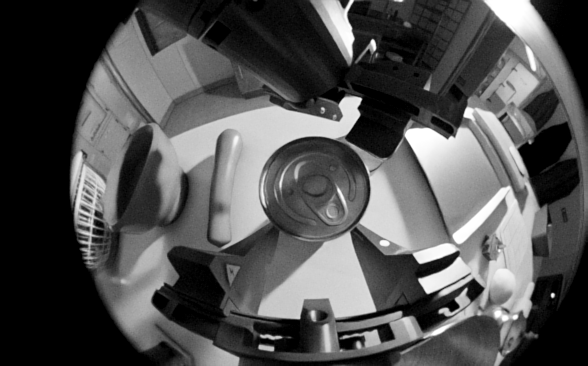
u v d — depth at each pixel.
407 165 0.224
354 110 0.262
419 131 0.264
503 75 1.864
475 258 0.164
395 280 0.057
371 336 0.067
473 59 1.498
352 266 0.154
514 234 0.188
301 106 0.084
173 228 0.132
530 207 0.248
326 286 0.140
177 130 1.154
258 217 0.164
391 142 0.074
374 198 0.193
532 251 0.168
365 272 0.088
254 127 0.220
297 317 0.119
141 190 0.066
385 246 0.076
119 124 0.645
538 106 0.412
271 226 0.098
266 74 0.052
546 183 0.461
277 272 0.140
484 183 0.238
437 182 0.217
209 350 0.065
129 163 0.088
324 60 0.051
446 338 0.078
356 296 0.138
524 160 0.718
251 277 0.063
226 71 1.386
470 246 0.174
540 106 0.389
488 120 0.345
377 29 1.005
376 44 1.184
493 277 0.143
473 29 0.711
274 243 0.099
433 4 0.898
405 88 0.054
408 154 0.234
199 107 1.334
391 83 0.057
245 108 1.364
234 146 0.167
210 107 1.342
